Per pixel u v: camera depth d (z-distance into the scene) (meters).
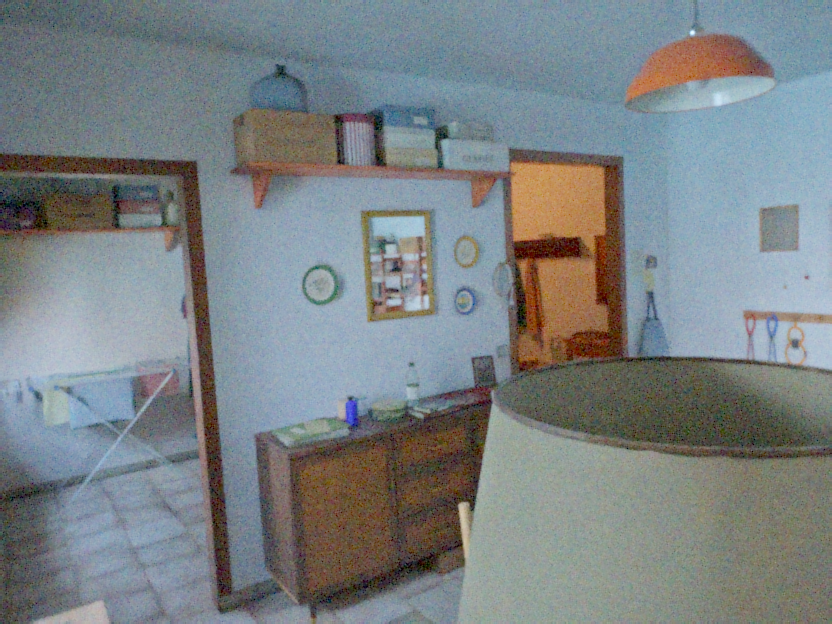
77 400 4.515
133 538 3.922
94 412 4.581
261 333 3.097
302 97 2.927
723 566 0.326
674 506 0.338
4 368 4.662
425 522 3.156
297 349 3.210
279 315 3.147
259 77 3.040
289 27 2.704
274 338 3.136
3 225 4.355
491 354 3.968
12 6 2.341
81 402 4.534
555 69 3.568
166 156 2.810
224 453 3.014
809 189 4.099
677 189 4.885
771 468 0.327
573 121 4.314
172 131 2.821
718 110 4.556
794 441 0.558
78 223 4.621
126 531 4.032
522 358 6.603
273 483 2.912
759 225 4.372
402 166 3.259
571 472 0.375
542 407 0.599
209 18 2.557
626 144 4.649
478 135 3.522
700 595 0.329
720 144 4.567
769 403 0.566
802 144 4.109
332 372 3.329
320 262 3.264
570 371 0.605
